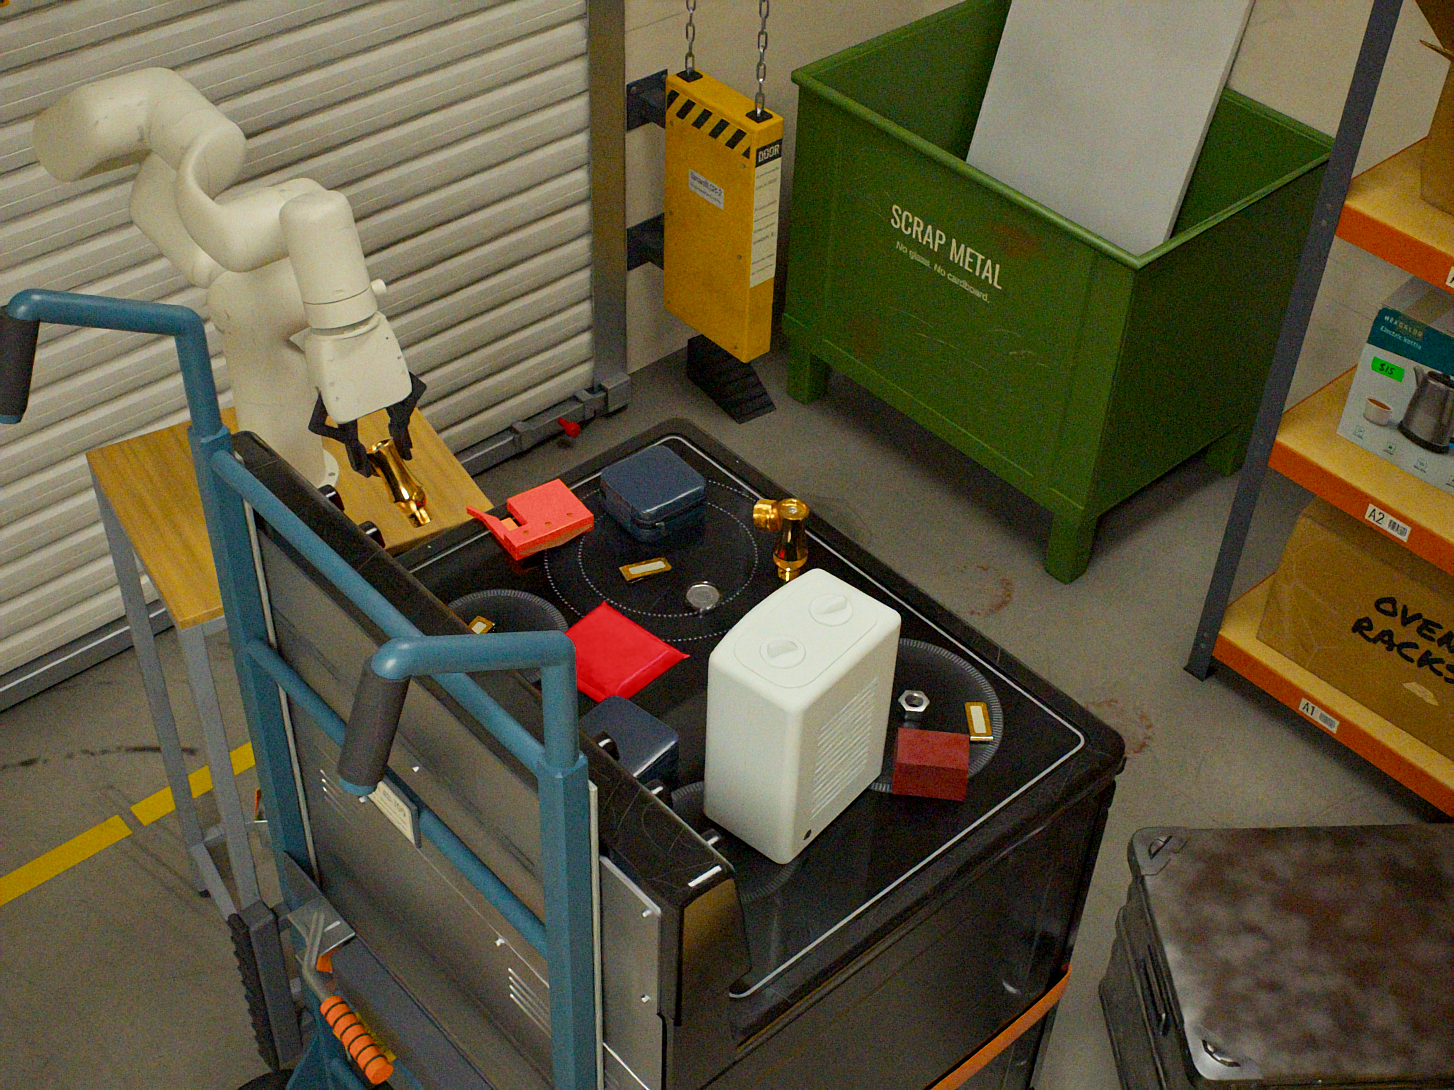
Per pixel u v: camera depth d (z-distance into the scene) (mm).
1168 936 2523
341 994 2263
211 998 2805
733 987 1773
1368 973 2489
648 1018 1643
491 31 3173
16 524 3054
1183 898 2572
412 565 2193
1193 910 2557
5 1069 2704
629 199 3713
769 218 3484
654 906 1533
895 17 3979
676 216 3625
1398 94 3258
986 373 3442
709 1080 1729
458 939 1941
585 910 1594
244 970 2251
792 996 1767
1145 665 3397
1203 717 3305
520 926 1682
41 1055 2723
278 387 2179
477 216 3385
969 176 3230
